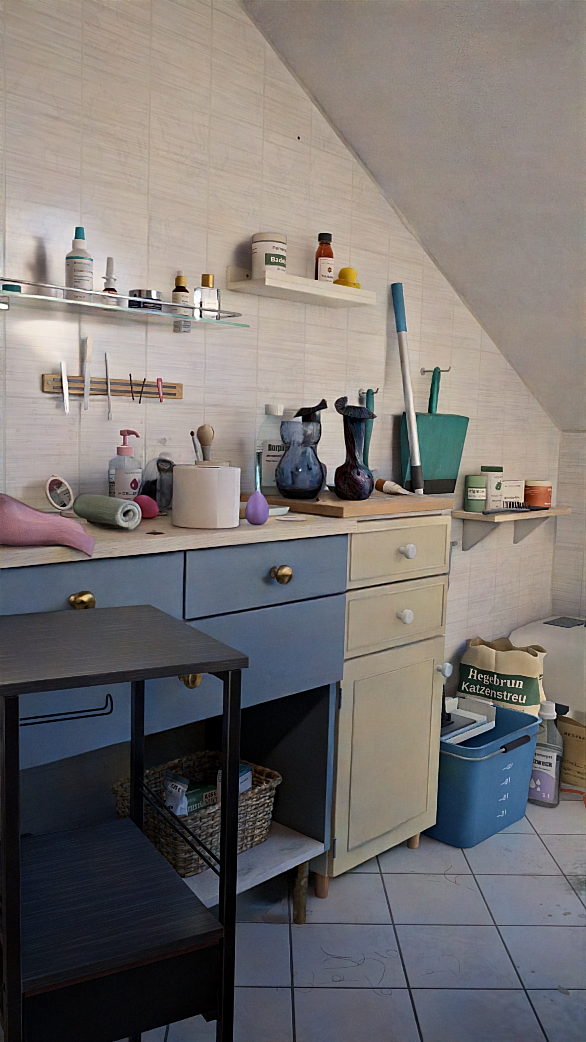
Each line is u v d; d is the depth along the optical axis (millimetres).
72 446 1670
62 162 1599
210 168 1845
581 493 3010
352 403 2242
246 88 1895
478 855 2062
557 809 2327
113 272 1622
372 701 1847
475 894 1886
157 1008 941
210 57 1818
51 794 1692
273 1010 1489
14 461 1587
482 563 2761
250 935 1709
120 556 1301
